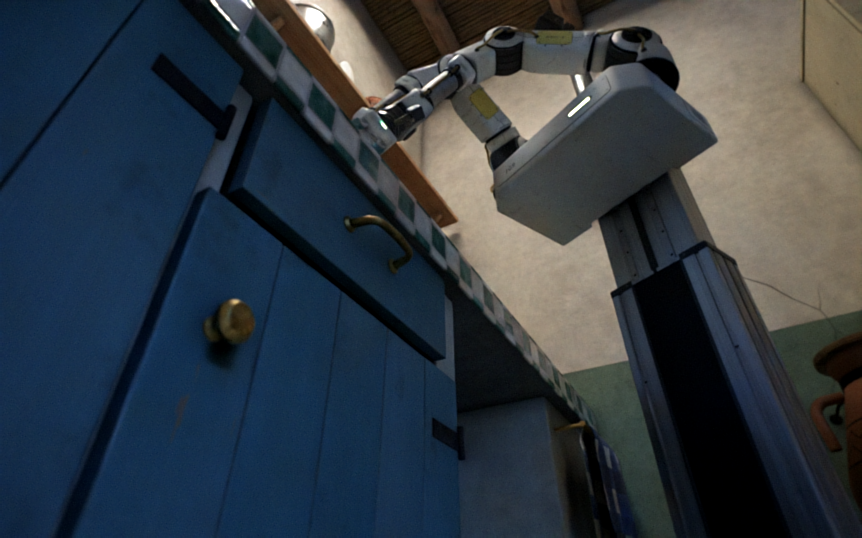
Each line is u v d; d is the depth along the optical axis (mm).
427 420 640
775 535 689
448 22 2680
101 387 304
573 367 1614
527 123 2399
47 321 290
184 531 321
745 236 1573
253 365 415
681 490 812
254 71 545
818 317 1353
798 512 679
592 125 979
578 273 1798
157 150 398
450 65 1082
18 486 254
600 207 1159
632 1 2520
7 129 303
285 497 401
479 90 1256
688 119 968
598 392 1530
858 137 1517
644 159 1046
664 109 950
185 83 445
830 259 1418
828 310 1350
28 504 255
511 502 1122
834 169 1552
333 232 585
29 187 304
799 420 765
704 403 833
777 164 1654
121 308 331
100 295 321
